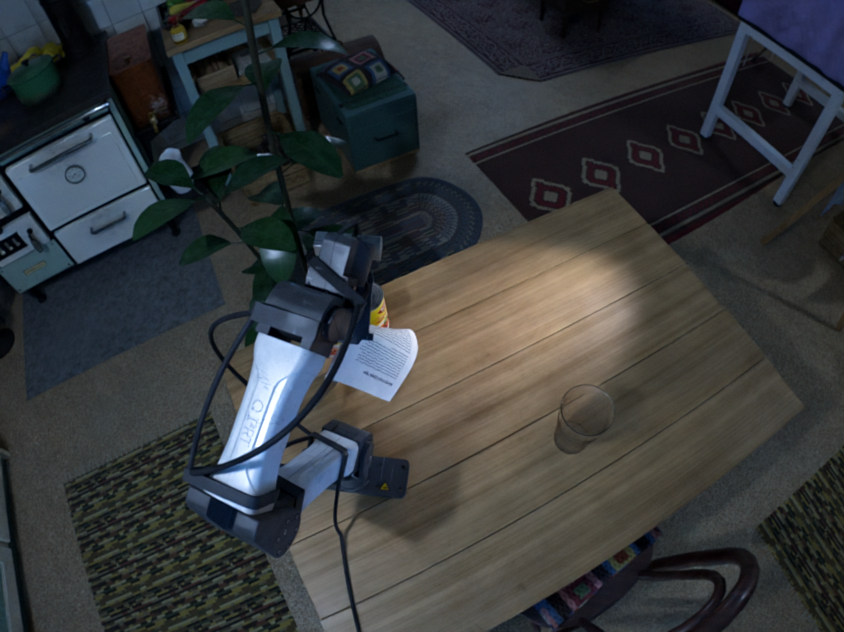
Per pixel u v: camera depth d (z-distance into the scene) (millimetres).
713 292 1976
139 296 2099
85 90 1584
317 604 804
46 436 1767
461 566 830
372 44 2526
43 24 1755
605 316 1071
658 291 1098
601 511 864
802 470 1565
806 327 1865
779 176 2326
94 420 1801
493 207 2257
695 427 931
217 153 1142
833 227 1959
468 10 3244
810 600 1326
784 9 1666
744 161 2381
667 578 932
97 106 1531
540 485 896
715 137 2480
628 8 3264
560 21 3138
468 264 1158
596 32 3058
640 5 3298
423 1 3346
